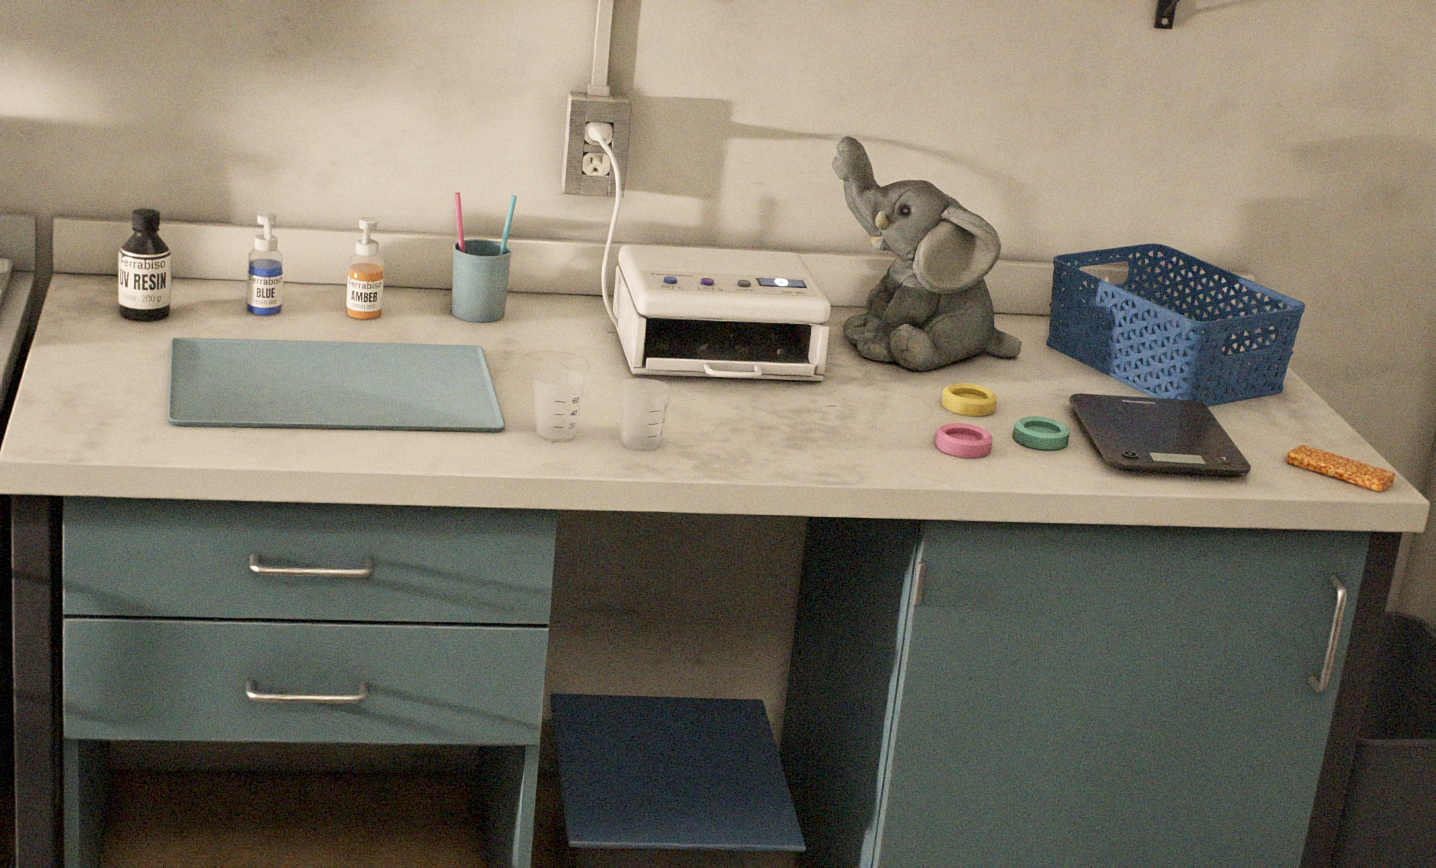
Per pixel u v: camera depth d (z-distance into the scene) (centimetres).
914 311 297.9
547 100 305.1
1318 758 290.0
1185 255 317.7
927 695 277.9
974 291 299.5
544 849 321.2
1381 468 280.0
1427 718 334.5
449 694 268.1
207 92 297.8
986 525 270.9
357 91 300.8
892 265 302.7
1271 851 294.0
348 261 306.5
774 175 313.7
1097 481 271.4
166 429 258.3
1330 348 336.0
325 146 302.8
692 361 286.1
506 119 305.2
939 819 284.5
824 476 264.7
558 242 310.2
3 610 312.5
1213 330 292.6
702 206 313.7
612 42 303.7
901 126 313.9
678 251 299.6
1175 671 282.1
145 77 295.9
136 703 262.4
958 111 314.4
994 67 313.0
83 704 261.4
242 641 261.7
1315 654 284.4
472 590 263.8
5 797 319.1
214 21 294.7
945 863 286.9
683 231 314.5
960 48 311.3
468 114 304.2
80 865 273.3
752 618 337.2
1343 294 333.2
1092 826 288.3
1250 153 323.2
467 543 261.6
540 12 300.8
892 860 285.6
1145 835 290.1
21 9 290.4
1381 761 304.9
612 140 303.9
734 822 295.6
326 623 262.8
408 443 261.5
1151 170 321.8
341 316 296.9
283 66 298.2
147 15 293.2
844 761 302.0
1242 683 284.2
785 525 332.7
